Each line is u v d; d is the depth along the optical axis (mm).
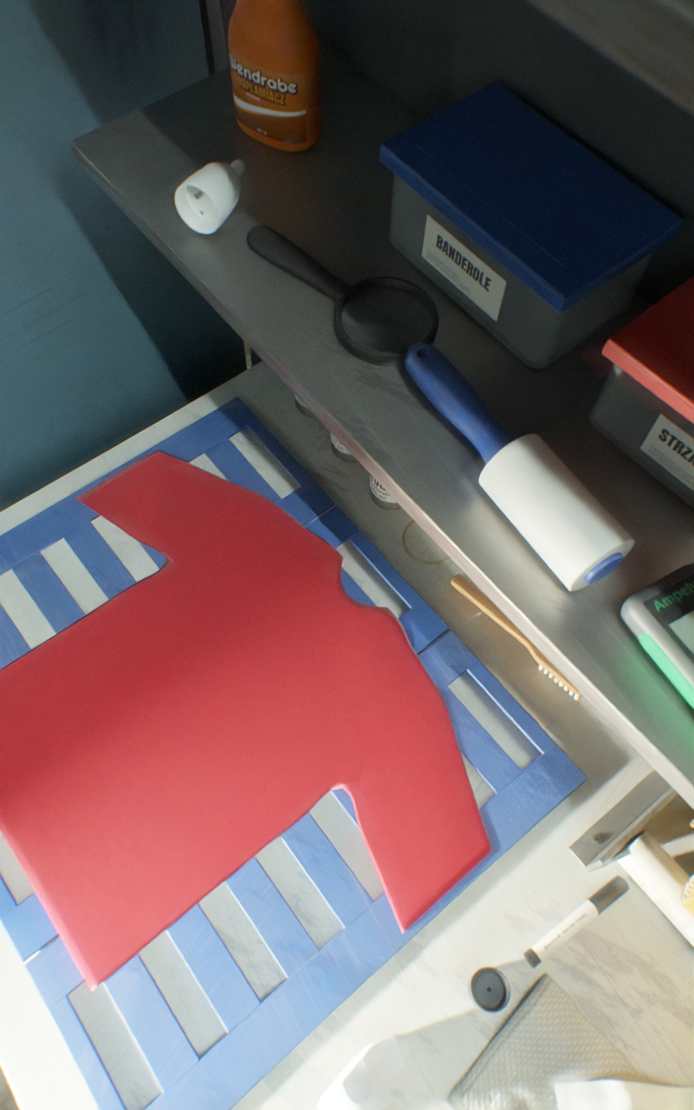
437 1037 840
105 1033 838
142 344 1334
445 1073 827
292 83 721
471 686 1005
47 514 1098
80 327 1229
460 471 623
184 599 1041
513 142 653
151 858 901
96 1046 834
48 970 855
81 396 1331
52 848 904
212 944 866
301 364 668
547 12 273
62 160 1027
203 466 1147
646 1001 858
